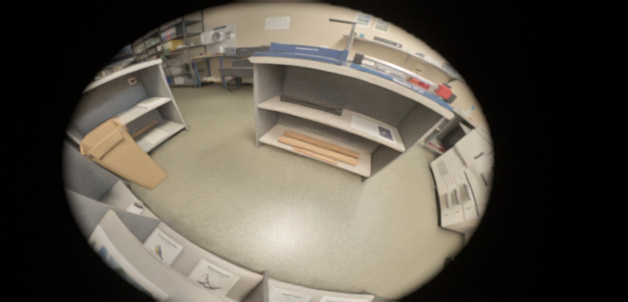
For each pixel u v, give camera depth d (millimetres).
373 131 676
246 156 1106
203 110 1634
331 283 485
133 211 522
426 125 448
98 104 536
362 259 587
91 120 547
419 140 492
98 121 621
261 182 952
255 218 774
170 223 660
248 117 1522
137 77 718
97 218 225
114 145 431
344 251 637
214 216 754
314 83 772
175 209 746
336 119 719
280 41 1417
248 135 1290
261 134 1078
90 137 400
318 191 931
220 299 170
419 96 320
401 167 1157
